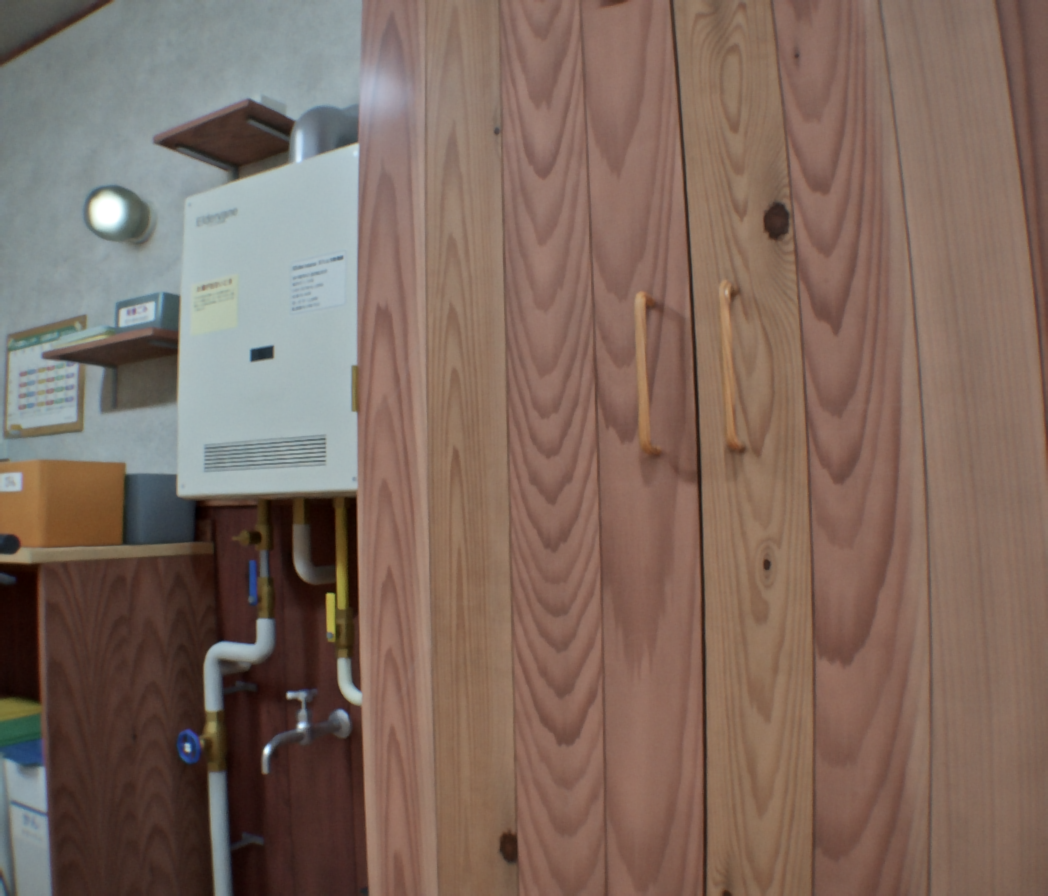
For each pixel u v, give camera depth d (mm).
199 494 1606
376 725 1093
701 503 918
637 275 953
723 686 882
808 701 839
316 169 1505
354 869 1698
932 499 793
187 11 2125
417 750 1061
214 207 1632
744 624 875
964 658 770
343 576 1614
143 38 2211
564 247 998
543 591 988
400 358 1103
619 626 942
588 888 940
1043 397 756
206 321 1621
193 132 1771
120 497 1746
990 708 755
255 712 1848
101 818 1613
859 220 838
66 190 2336
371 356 1126
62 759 1553
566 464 983
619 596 944
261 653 1696
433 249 1088
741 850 860
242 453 1553
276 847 1804
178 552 1839
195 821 1815
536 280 1014
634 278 954
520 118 1036
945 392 792
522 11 1044
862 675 815
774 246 880
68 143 2351
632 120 964
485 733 1015
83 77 2342
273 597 1712
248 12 2005
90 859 1581
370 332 1129
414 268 1101
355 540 1733
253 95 1972
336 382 1452
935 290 800
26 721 1900
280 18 1948
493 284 1042
